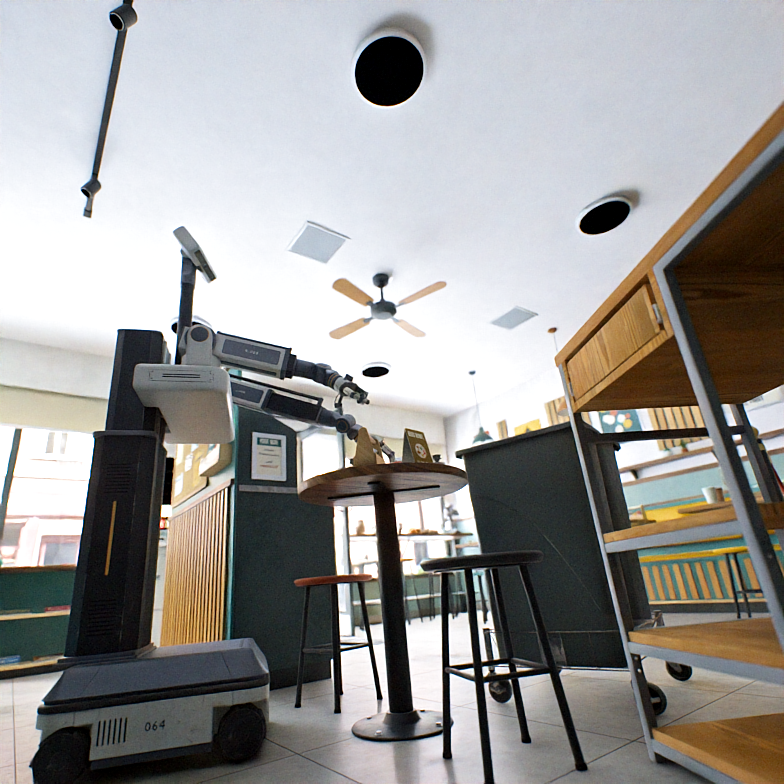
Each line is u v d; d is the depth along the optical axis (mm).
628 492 4793
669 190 3132
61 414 4252
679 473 4434
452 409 6806
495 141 2673
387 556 1578
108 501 1456
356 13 2024
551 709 1476
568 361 1334
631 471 4711
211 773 1172
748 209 817
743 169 734
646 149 2808
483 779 1006
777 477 2234
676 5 2095
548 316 4547
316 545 2484
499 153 2751
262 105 2370
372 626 5125
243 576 2218
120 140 2486
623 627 1112
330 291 3887
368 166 2763
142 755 1179
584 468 1253
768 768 792
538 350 5224
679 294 903
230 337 1667
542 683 1833
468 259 3640
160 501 1669
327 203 3002
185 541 2850
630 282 1023
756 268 968
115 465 1498
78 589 1372
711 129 2714
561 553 1571
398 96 2332
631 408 1302
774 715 1049
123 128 2426
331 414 1797
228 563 2246
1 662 3310
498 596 1290
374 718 1498
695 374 851
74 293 3649
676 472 4456
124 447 1523
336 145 2616
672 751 962
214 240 3231
